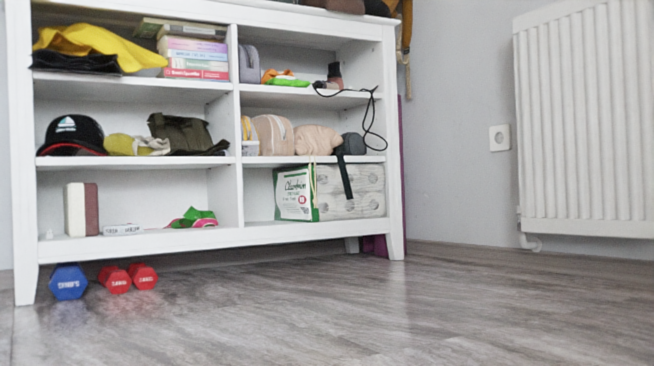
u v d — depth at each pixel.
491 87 1.744
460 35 1.859
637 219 1.236
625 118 1.259
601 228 1.313
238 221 1.648
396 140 1.933
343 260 1.994
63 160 1.421
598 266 1.428
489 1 1.741
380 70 1.935
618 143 1.271
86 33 1.523
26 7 1.379
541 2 1.569
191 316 1.165
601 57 1.301
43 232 1.666
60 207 1.691
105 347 0.948
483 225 1.791
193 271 1.860
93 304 1.343
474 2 1.798
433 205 2.006
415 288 1.386
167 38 1.617
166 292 1.471
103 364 0.851
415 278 1.539
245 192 1.989
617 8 1.268
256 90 1.691
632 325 0.955
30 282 1.365
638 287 1.286
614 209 1.289
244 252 2.013
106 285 1.455
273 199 2.042
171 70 1.584
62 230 1.691
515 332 0.940
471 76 1.819
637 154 1.236
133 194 1.798
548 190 1.443
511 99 1.675
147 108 1.828
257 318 1.122
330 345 0.905
